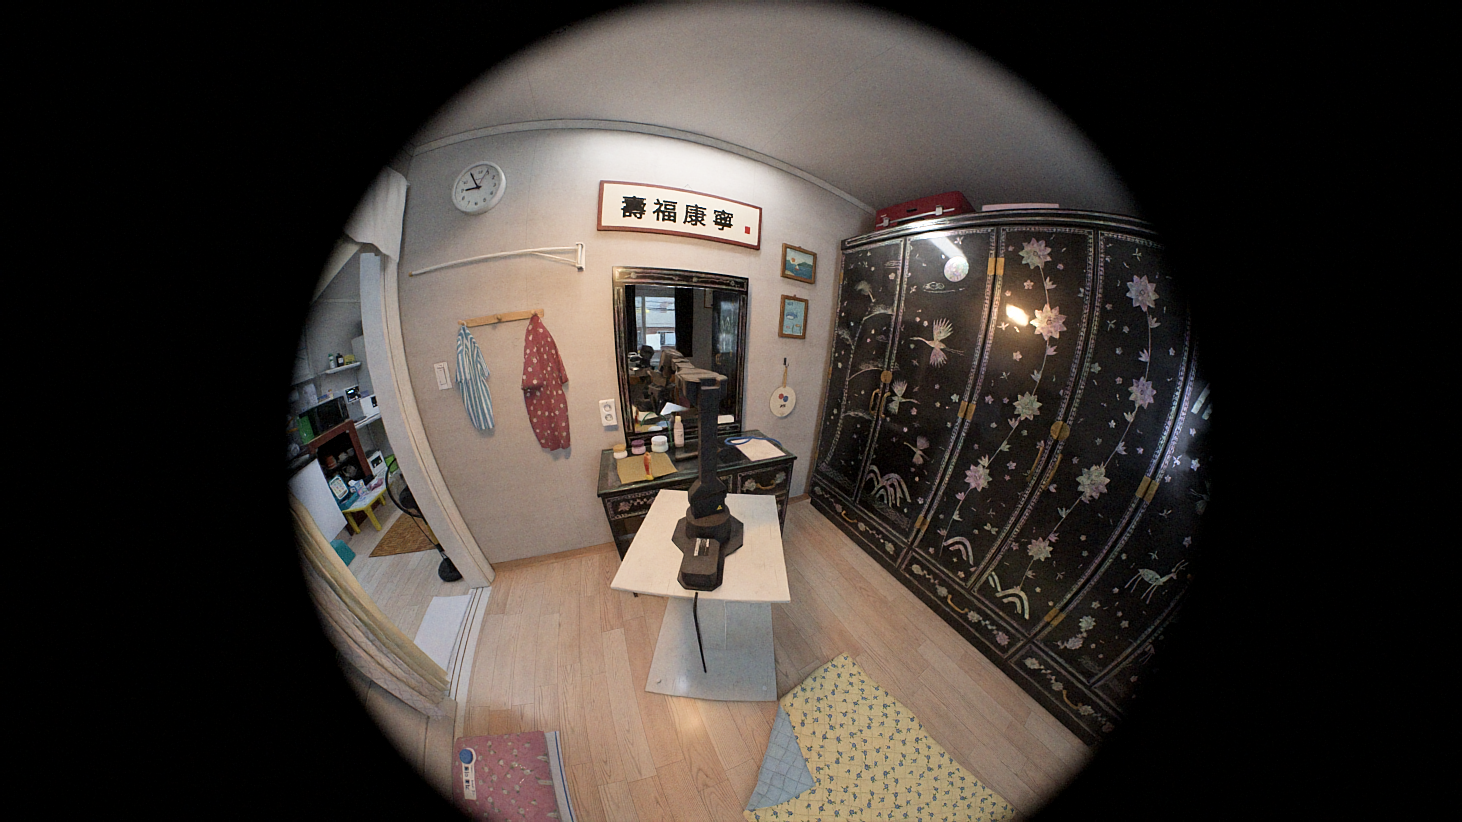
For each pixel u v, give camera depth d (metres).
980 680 0.712
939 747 0.501
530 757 0.351
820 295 1.413
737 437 1.397
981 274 0.688
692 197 0.879
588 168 0.643
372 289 0.310
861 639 1.015
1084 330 0.421
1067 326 0.471
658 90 0.435
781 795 0.434
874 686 0.786
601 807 0.333
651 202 0.821
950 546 1.000
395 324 0.458
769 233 1.121
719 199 0.930
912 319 1.020
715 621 0.849
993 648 0.755
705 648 0.961
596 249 0.831
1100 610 0.377
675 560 0.613
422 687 0.296
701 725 0.673
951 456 0.973
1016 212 0.471
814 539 1.675
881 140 0.642
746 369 1.404
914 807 0.327
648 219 0.853
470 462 0.883
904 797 0.372
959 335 0.845
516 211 0.595
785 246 1.172
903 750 0.533
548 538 1.225
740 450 1.261
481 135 0.316
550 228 0.700
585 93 0.360
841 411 1.557
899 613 1.128
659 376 0.800
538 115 0.379
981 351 0.779
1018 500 0.719
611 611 1.075
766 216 1.071
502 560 1.117
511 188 0.533
